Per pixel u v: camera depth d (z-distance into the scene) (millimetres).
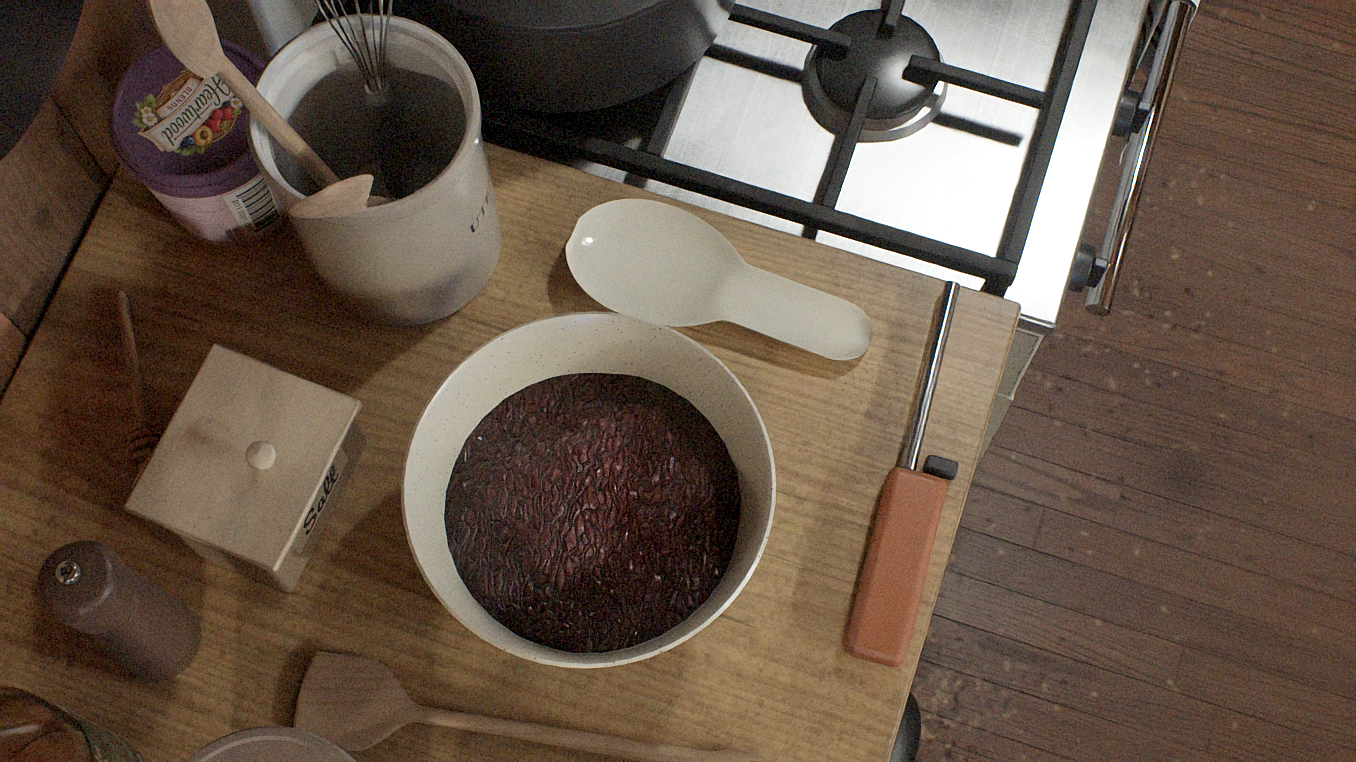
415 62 1095
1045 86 1304
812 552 1137
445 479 1099
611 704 1102
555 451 1085
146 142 1113
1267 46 2326
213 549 1076
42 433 1162
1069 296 2199
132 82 1128
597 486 1083
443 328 1190
